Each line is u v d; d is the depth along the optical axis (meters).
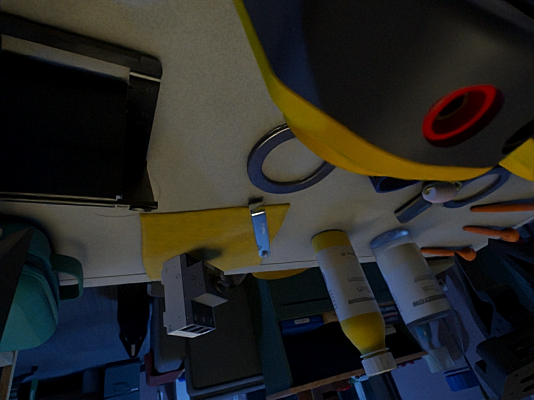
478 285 0.252
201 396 1.656
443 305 0.382
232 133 0.219
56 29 0.141
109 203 0.149
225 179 0.259
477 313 0.263
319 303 1.674
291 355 1.784
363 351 0.330
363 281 0.364
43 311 0.252
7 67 0.140
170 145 0.214
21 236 0.113
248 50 0.171
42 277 0.229
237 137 0.223
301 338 1.867
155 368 1.845
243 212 0.304
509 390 0.207
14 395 3.487
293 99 0.053
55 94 0.147
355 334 0.329
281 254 0.423
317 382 1.423
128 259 0.332
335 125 0.052
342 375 1.485
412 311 0.392
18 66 0.142
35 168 0.136
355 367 1.880
